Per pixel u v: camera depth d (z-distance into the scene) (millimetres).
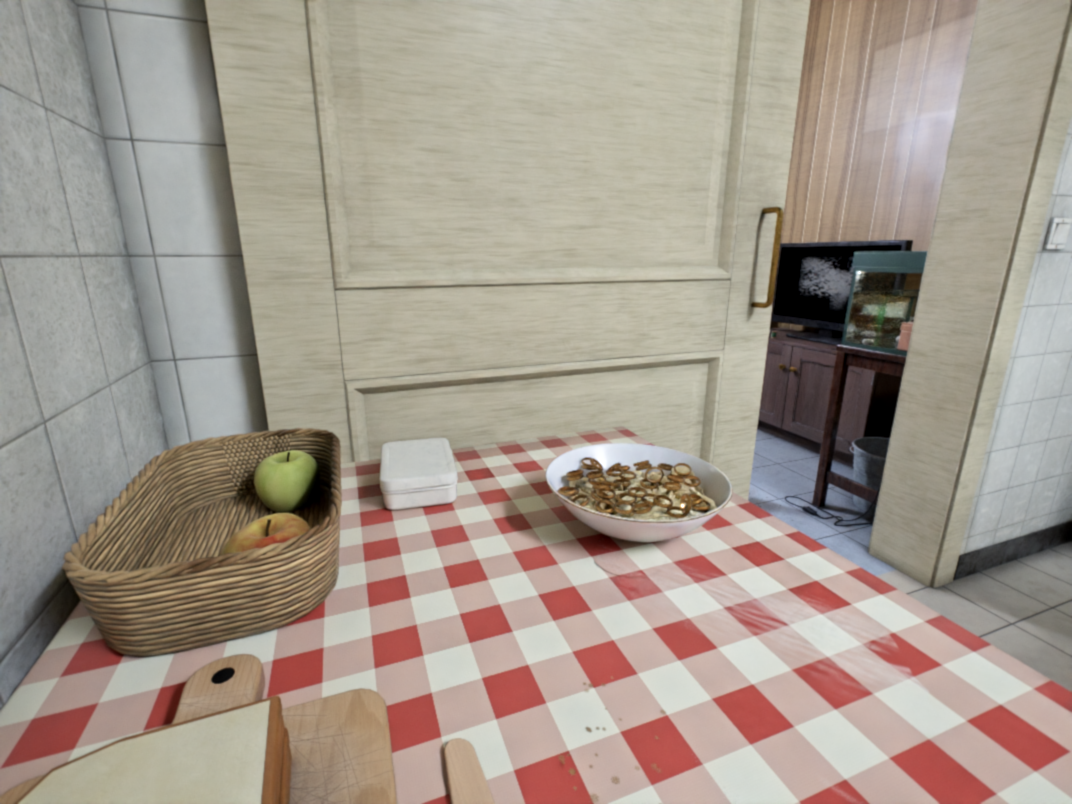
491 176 792
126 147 673
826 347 2608
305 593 403
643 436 1021
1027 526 1766
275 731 248
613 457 632
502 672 358
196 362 764
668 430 1040
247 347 783
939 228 1508
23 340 453
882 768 291
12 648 400
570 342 907
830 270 2717
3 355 424
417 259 790
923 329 1577
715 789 280
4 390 421
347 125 713
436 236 786
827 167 2917
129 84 659
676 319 973
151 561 473
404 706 332
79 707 332
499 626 403
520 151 798
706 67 871
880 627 400
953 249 1479
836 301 2702
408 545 516
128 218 693
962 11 2242
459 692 342
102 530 410
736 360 1049
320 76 674
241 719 254
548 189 829
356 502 607
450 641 387
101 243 624
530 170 811
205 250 733
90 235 598
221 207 726
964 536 1639
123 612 351
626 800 274
